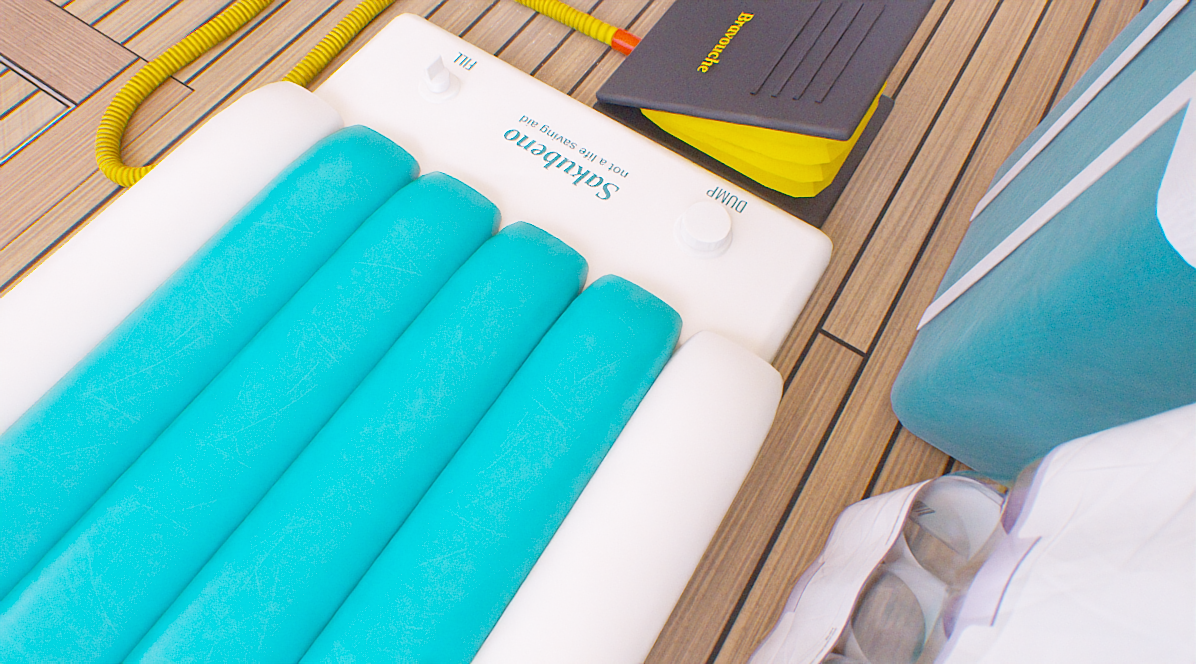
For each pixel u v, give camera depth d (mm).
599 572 391
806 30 571
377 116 579
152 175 503
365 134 539
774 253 533
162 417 439
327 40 655
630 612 387
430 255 484
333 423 436
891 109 651
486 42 687
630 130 585
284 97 546
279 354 442
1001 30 714
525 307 468
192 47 652
